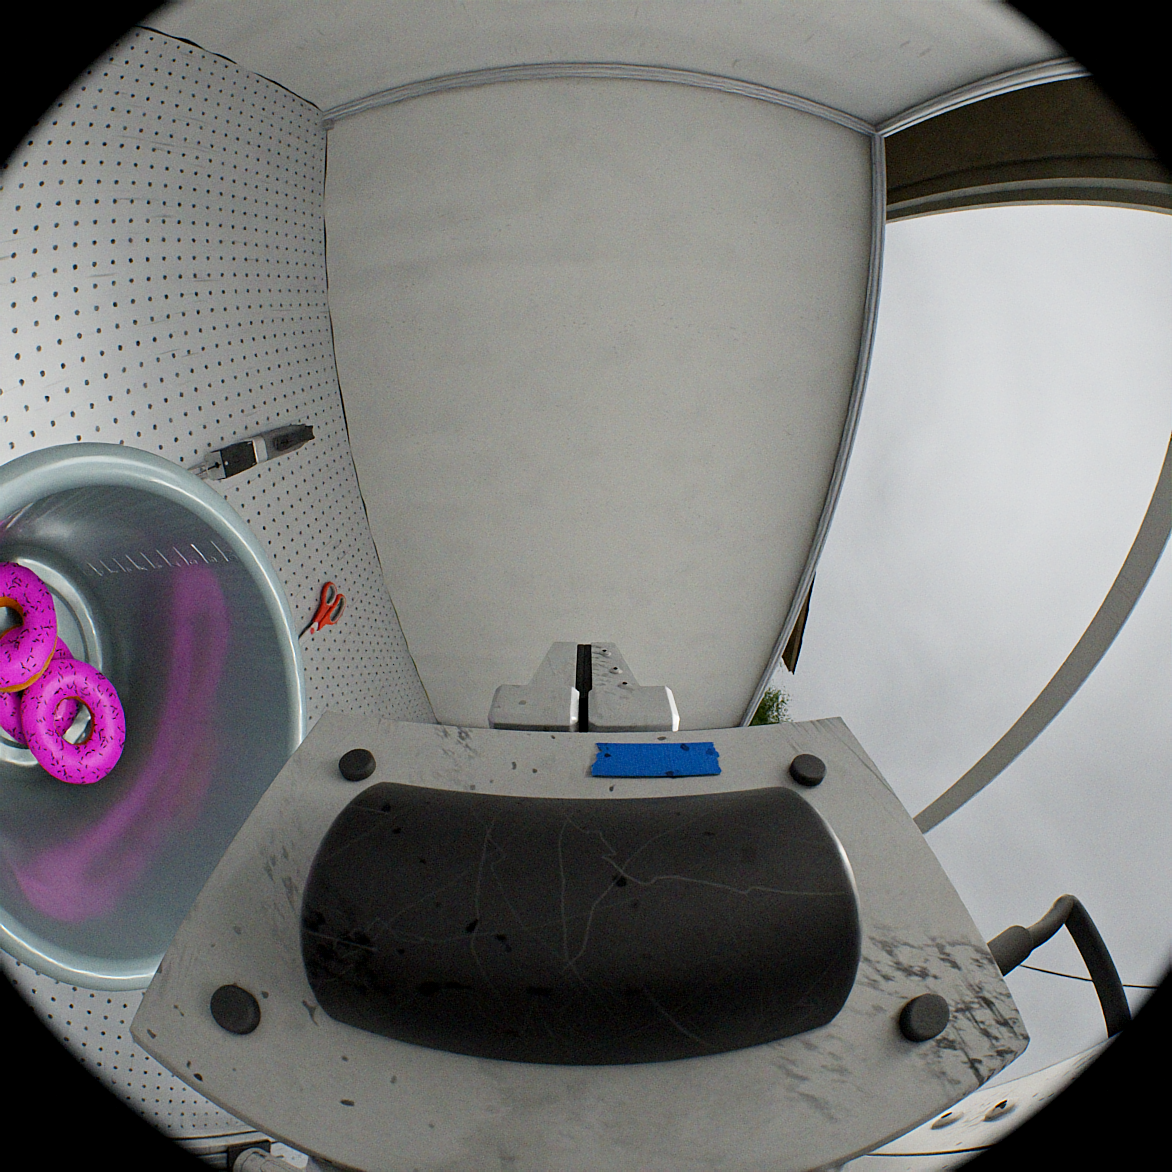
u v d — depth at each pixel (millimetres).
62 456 66
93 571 178
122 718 178
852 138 345
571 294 568
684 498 778
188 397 305
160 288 210
